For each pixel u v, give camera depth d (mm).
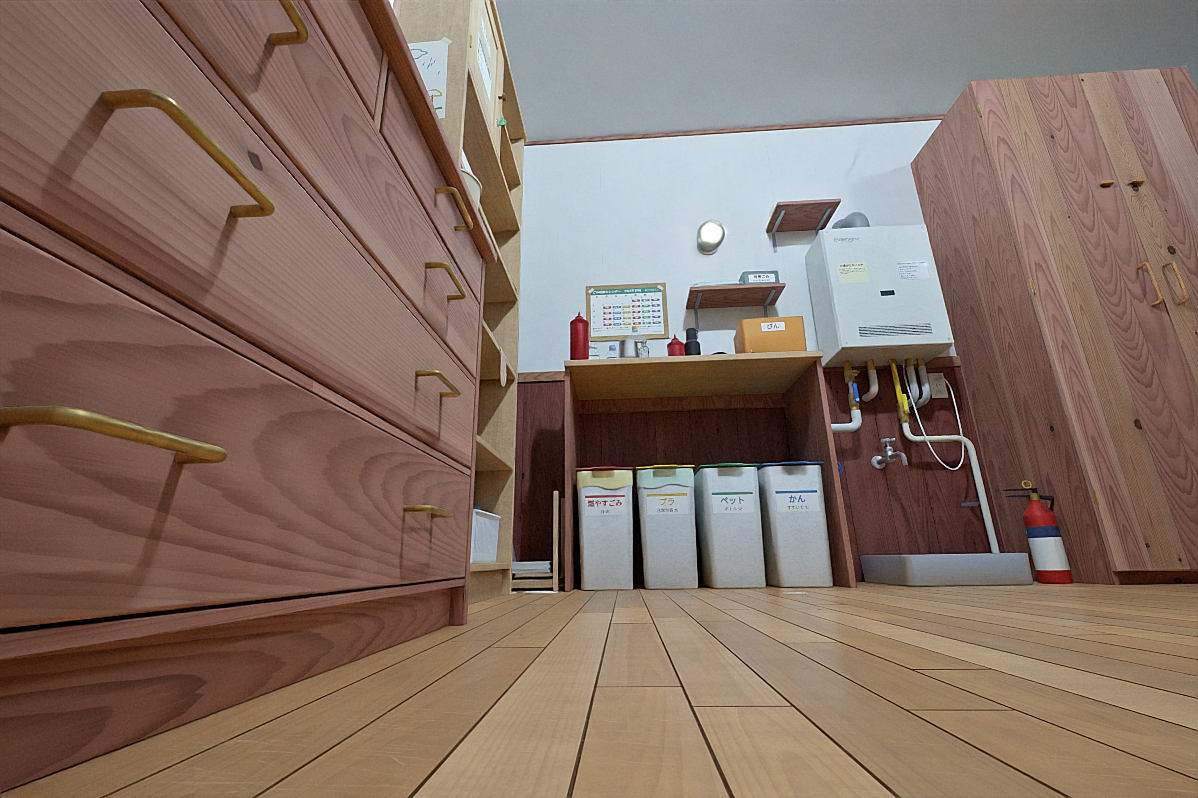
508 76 1901
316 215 481
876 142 2734
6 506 232
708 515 1849
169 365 318
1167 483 1691
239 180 341
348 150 544
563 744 302
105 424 244
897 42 2353
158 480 308
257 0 410
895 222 2587
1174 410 1758
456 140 1270
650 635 725
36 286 247
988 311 2152
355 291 548
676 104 2655
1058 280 1923
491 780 254
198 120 347
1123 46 2389
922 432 2266
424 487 721
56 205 257
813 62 2442
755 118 2748
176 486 321
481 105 1495
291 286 441
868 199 2636
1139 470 1709
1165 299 1875
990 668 483
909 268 2227
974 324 2239
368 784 251
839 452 2264
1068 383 1808
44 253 251
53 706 271
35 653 243
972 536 2129
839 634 704
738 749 289
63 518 255
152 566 302
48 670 269
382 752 294
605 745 299
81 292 268
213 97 361
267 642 433
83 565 264
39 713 264
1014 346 2017
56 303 255
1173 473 1699
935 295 2183
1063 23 2281
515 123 2106
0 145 234
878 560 1919
